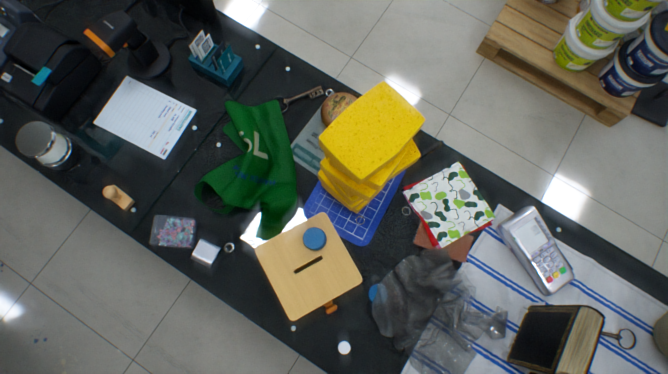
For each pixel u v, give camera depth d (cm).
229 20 117.1
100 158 105.8
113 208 102.6
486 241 101.8
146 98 109.1
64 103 105.3
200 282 98.6
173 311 194.1
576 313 78.5
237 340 191.6
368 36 234.5
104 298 194.7
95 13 116.6
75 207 205.4
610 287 99.7
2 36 106.7
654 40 175.9
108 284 196.4
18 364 186.4
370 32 235.2
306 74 113.4
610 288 99.6
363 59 230.6
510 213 103.8
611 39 187.2
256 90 111.8
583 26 191.6
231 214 103.0
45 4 117.0
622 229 209.7
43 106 100.3
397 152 78.5
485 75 230.1
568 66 211.7
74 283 196.1
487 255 100.9
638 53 186.8
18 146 92.9
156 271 198.5
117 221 101.8
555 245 98.1
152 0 118.2
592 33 188.8
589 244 103.4
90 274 197.3
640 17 174.3
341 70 228.5
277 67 113.7
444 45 234.3
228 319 193.8
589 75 215.5
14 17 104.4
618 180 216.4
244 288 98.5
